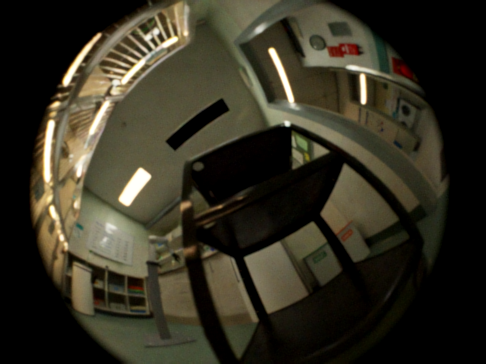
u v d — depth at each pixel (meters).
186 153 1.921
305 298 0.423
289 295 0.652
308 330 0.137
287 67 1.259
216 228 0.416
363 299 0.104
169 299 1.044
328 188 0.539
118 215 1.919
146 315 0.826
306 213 0.664
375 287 0.101
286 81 1.428
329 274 0.728
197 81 1.174
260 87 1.183
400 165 0.237
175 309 0.920
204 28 0.504
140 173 1.734
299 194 0.458
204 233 0.415
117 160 1.378
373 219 0.635
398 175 0.271
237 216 0.405
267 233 0.634
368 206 0.676
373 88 1.480
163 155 1.767
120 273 1.005
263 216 0.471
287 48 0.948
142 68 0.364
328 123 0.711
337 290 0.278
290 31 0.566
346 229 0.857
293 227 0.757
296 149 1.566
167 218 2.816
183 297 1.011
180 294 1.050
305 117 0.934
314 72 1.337
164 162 1.858
